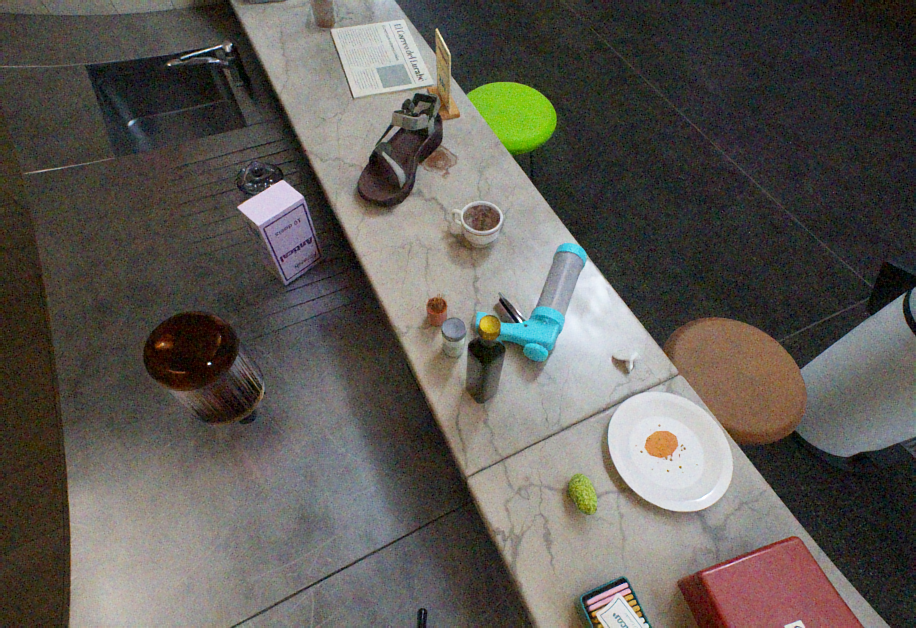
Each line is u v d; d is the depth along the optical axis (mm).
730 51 3360
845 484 1943
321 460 999
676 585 750
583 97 3072
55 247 1235
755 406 1246
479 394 845
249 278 1212
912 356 1543
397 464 1001
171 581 889
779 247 2524
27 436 1917
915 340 1524
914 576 1808
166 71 1470
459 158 1192
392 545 927
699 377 1279
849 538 1848
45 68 1551
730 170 2792
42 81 1523
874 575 1797
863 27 3484
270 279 1210
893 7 3572
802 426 1982
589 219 2575
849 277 2444
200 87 1744
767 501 817
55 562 1719
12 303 2194
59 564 1716
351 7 1491
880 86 3184
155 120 1740
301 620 865
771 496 821
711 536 786
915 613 1756
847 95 3146
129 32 1670
